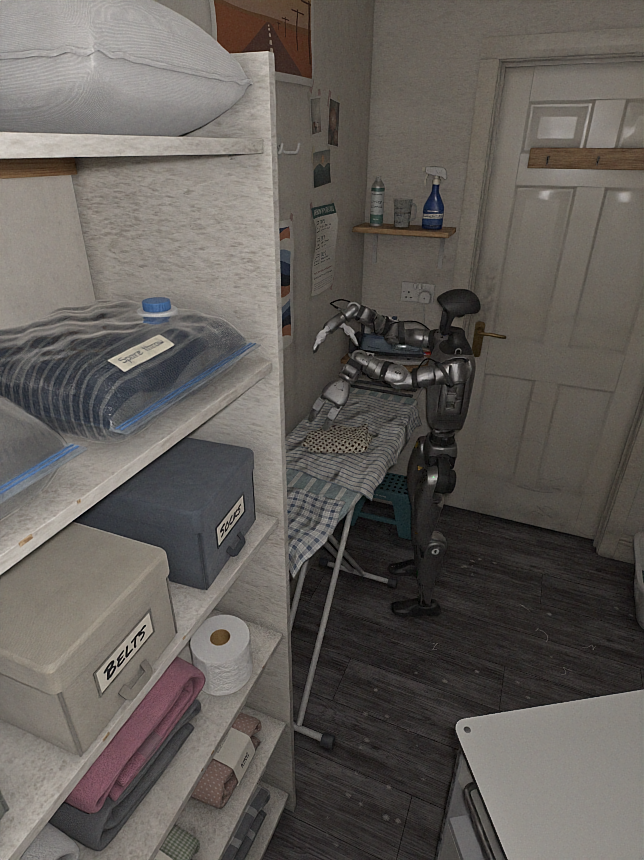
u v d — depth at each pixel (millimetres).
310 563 2443
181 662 992
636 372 2216
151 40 538
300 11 1459
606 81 1848
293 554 1280
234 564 932
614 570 2453
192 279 884
